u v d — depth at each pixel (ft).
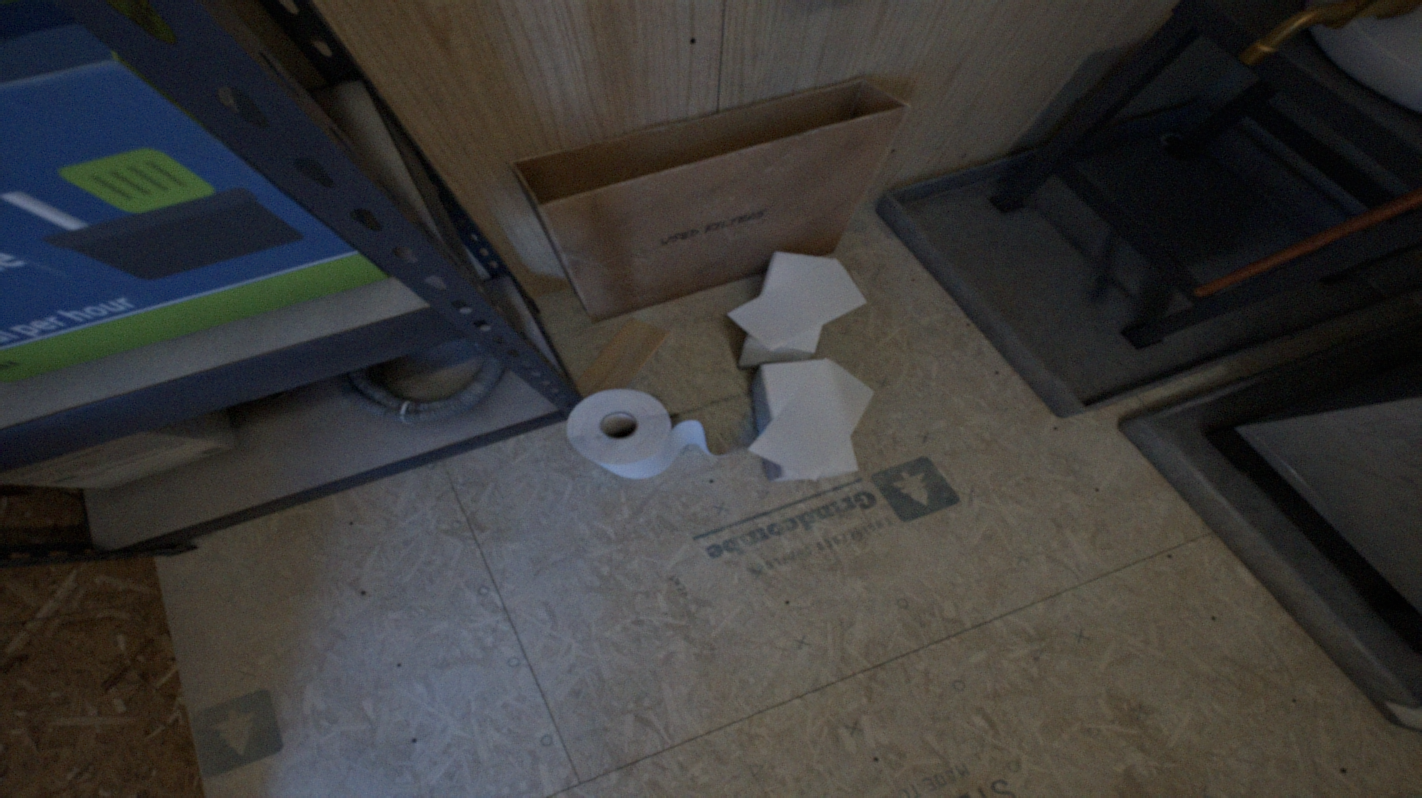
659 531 2.618
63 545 2.151
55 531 2.245
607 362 2.923
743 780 2.247
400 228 0.930
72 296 0.988
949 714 2.331
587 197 1.953
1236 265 3.139
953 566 2.553
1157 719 2.321
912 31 2.065
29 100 0.667
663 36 1.721
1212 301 2.492
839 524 2.626
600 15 1.582
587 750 2.288
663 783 2.244
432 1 1.393
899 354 2.958
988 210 3.290
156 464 2.259
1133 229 2.692
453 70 1.594
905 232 3.130
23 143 0.712
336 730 2.319
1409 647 2.404
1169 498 2.665
